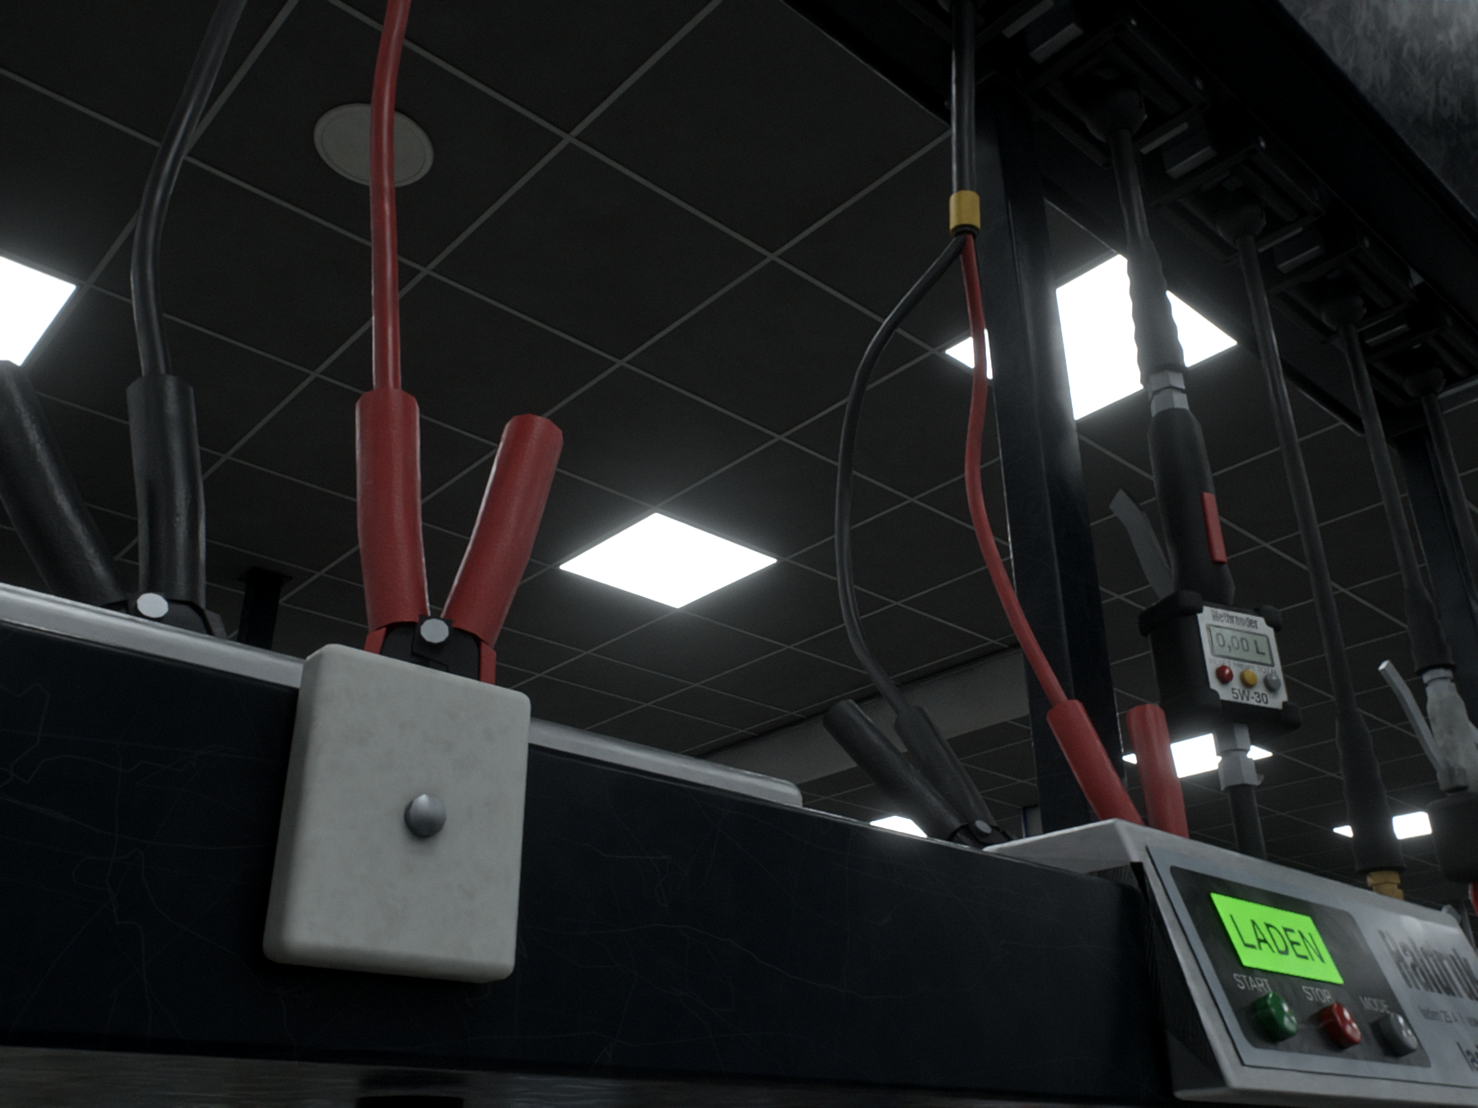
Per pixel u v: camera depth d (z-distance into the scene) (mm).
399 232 3073
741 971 307
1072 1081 376
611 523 4428
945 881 368
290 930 227
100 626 274
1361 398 1438
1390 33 1298
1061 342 1108
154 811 229
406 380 3635
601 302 3322
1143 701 6113
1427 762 7046
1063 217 3045
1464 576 1655
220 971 228
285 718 251
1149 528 1071
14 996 205
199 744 238
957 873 372
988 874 382
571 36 2554
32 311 3324
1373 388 1745
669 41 2564
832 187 2947
